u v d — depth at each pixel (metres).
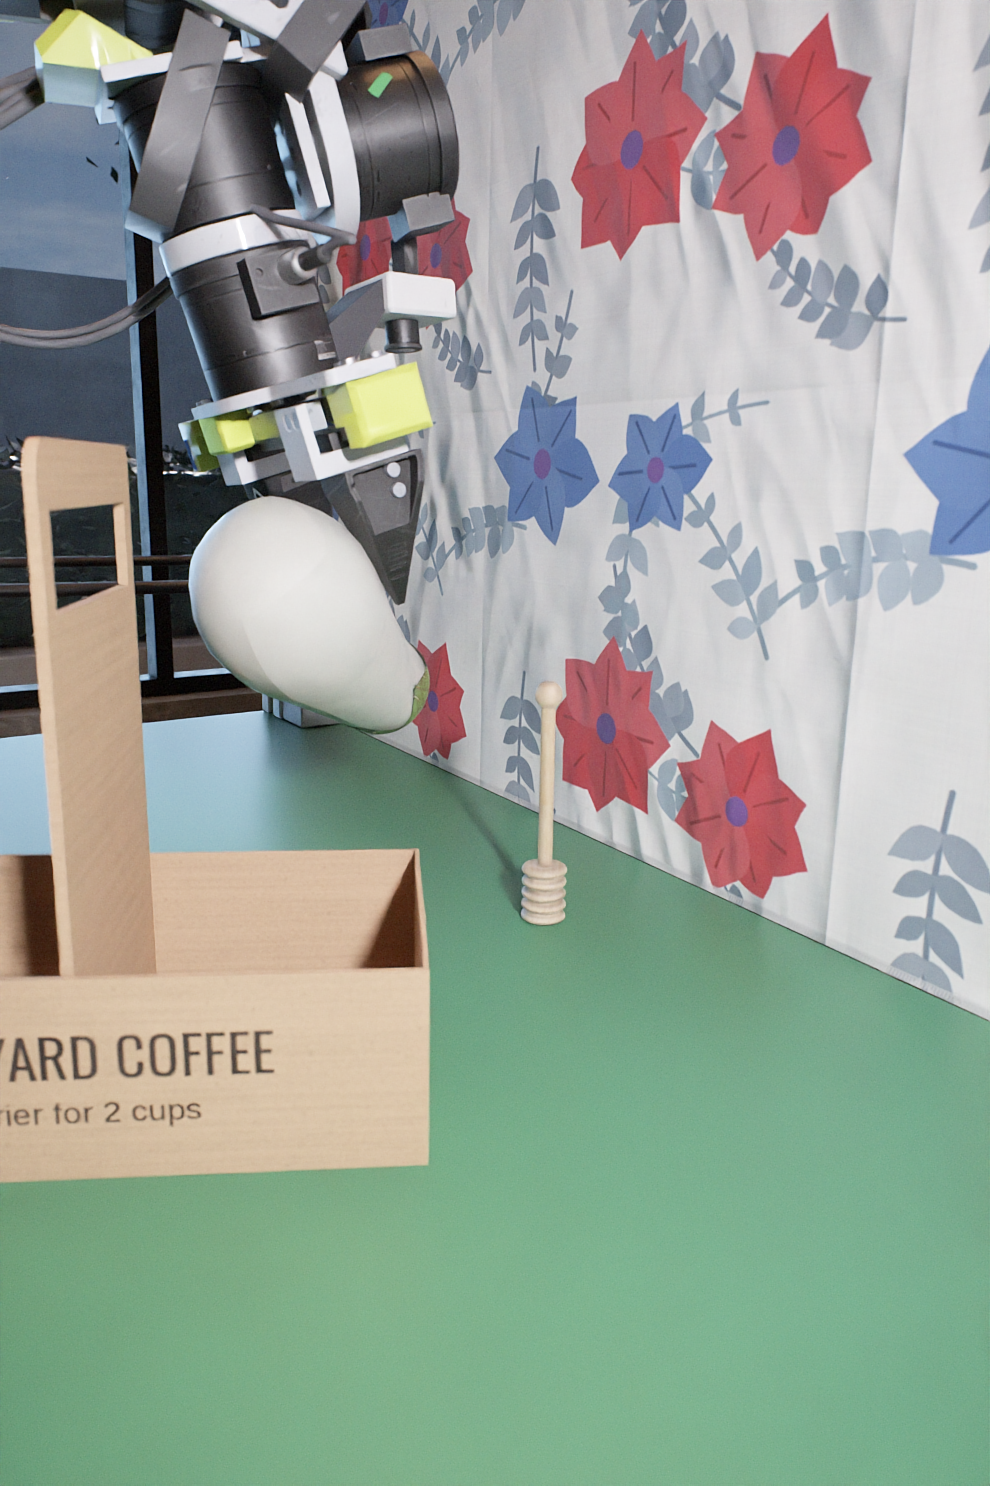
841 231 0.423
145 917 0.381
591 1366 0.245
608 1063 0.372
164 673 2.455
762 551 0.476
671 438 0.516
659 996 0.421
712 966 0.447
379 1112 0.310
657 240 0.510
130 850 0.359
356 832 0.606
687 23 0.479
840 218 0.423
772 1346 0.252
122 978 0.293
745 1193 0.305
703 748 0.521
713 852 0.523
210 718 0.879
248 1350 0.248
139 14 0.388
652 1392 0.238
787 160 0.441
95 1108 0.302
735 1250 0.283
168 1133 0.305
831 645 0.450
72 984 0.293
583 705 0.598
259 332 0.409
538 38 0.568
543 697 0.465
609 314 0.544
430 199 0.433
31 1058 0.296
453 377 0.674
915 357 0.402
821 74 0.423
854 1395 0.238
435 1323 0.257
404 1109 0.310
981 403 0.382
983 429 0.383
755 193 0.457
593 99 0.537
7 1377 0.239
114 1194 0.300
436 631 0.727
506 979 0.433
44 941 0.393
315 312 0.421
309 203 0.413
